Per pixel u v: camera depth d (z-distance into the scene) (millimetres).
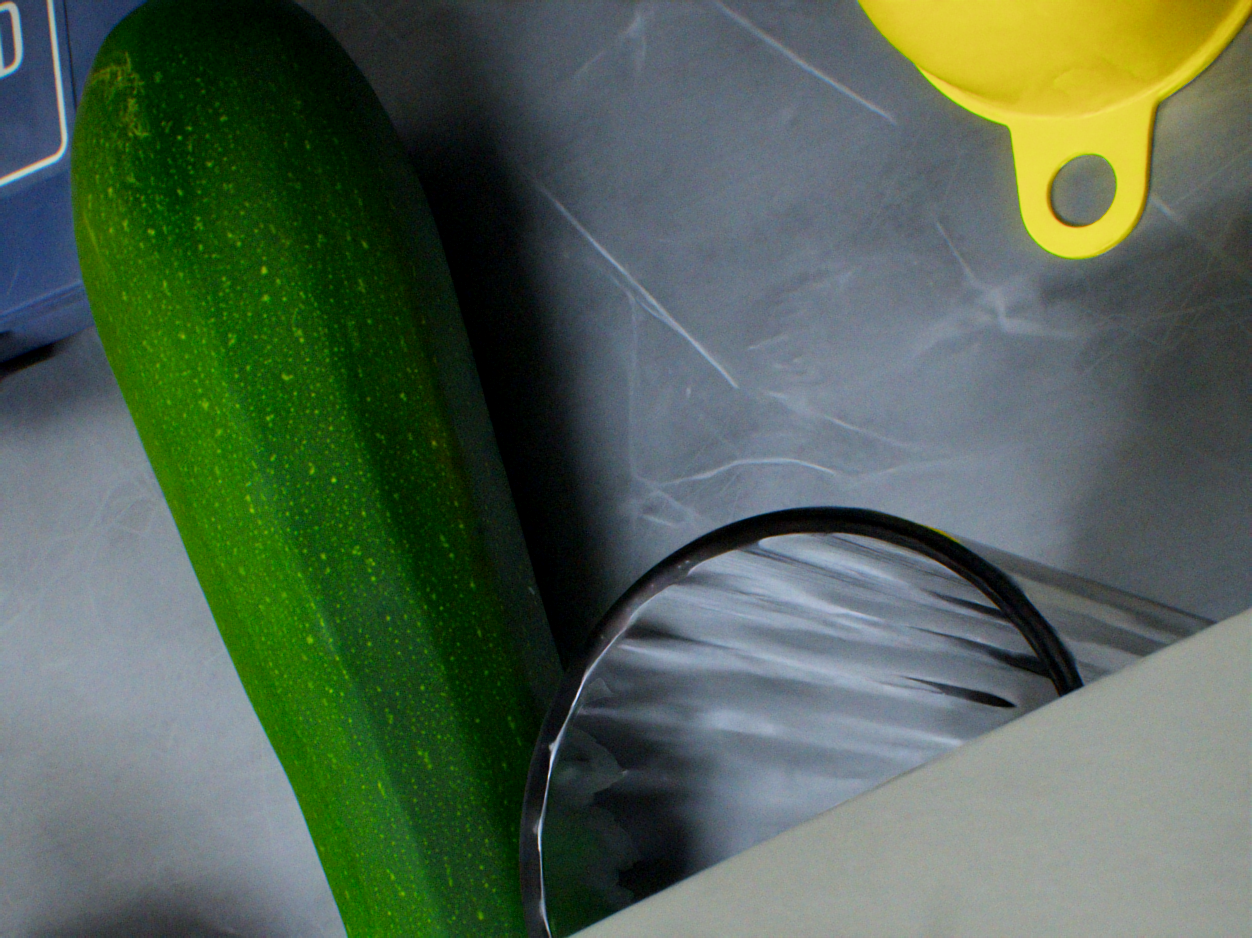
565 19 419
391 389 385
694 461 400
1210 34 359
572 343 413
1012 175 376
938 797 58
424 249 397
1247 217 357
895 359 384
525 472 416
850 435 386
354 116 396
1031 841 53
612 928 61
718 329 400
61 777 462
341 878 383
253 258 384
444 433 387
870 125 389
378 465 382
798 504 390
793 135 395
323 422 381
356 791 378
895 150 386
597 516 408
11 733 469
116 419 462
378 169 394
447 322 397
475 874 372
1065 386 369
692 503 400
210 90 389
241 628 388
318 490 381
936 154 383
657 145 408
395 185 397
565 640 410
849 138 390
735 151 400
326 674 379
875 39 389
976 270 378
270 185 385
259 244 384
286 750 388
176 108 389
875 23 367
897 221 385
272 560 382
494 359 421
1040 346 372
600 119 414
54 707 464
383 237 390
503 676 380
